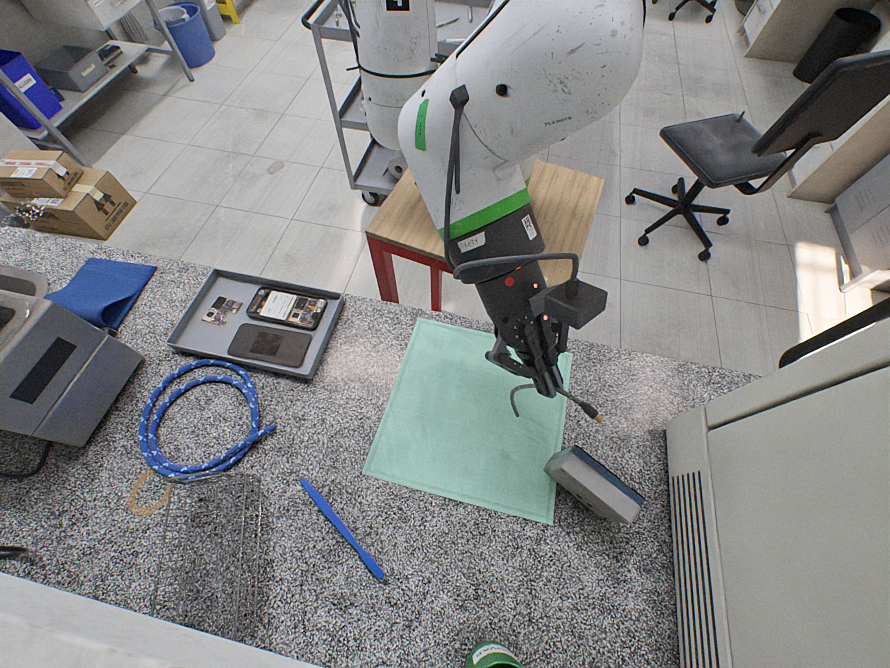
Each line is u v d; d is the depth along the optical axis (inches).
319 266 74.10
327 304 27.63
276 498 21.58
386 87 21.82
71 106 84.35
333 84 104.32
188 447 22.86
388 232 29.52
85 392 21.74
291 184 85.08
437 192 13.86
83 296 27.19
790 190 86.54
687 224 80.97
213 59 109.54
